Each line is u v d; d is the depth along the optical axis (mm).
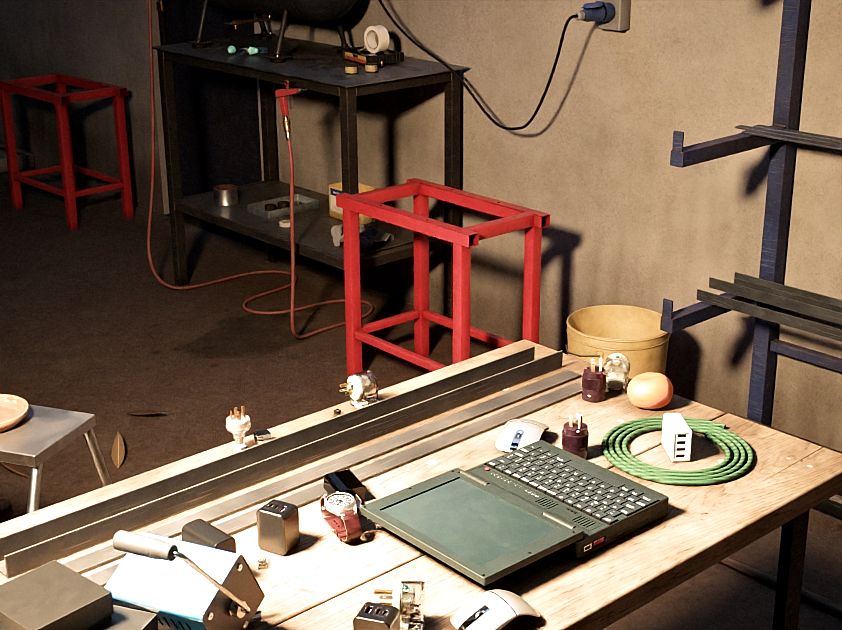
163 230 6008
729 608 3009
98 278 5342
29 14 6819
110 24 6222
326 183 5237
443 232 3781
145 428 3959
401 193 4231
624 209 4102
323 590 1526
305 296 5112
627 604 1526
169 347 4599
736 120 3717
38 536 1623
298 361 4465
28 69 6976
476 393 2043
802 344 3725
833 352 3655
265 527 1598
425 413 1976
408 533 1576
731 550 1657
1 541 1590
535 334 4048
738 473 1789
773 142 3510
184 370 4396
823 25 3449
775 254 3652
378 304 5017
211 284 5256
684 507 1712
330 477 1733
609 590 1522
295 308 4942
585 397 2038
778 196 3601
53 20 6638
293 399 4158
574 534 1571
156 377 4339
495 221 3833
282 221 4757
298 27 5137
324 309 4967
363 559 1591
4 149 7325
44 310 4976
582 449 1833
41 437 2493
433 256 4846
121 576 1393
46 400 4165
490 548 1546
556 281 4398
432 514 1625
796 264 3679
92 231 5998
